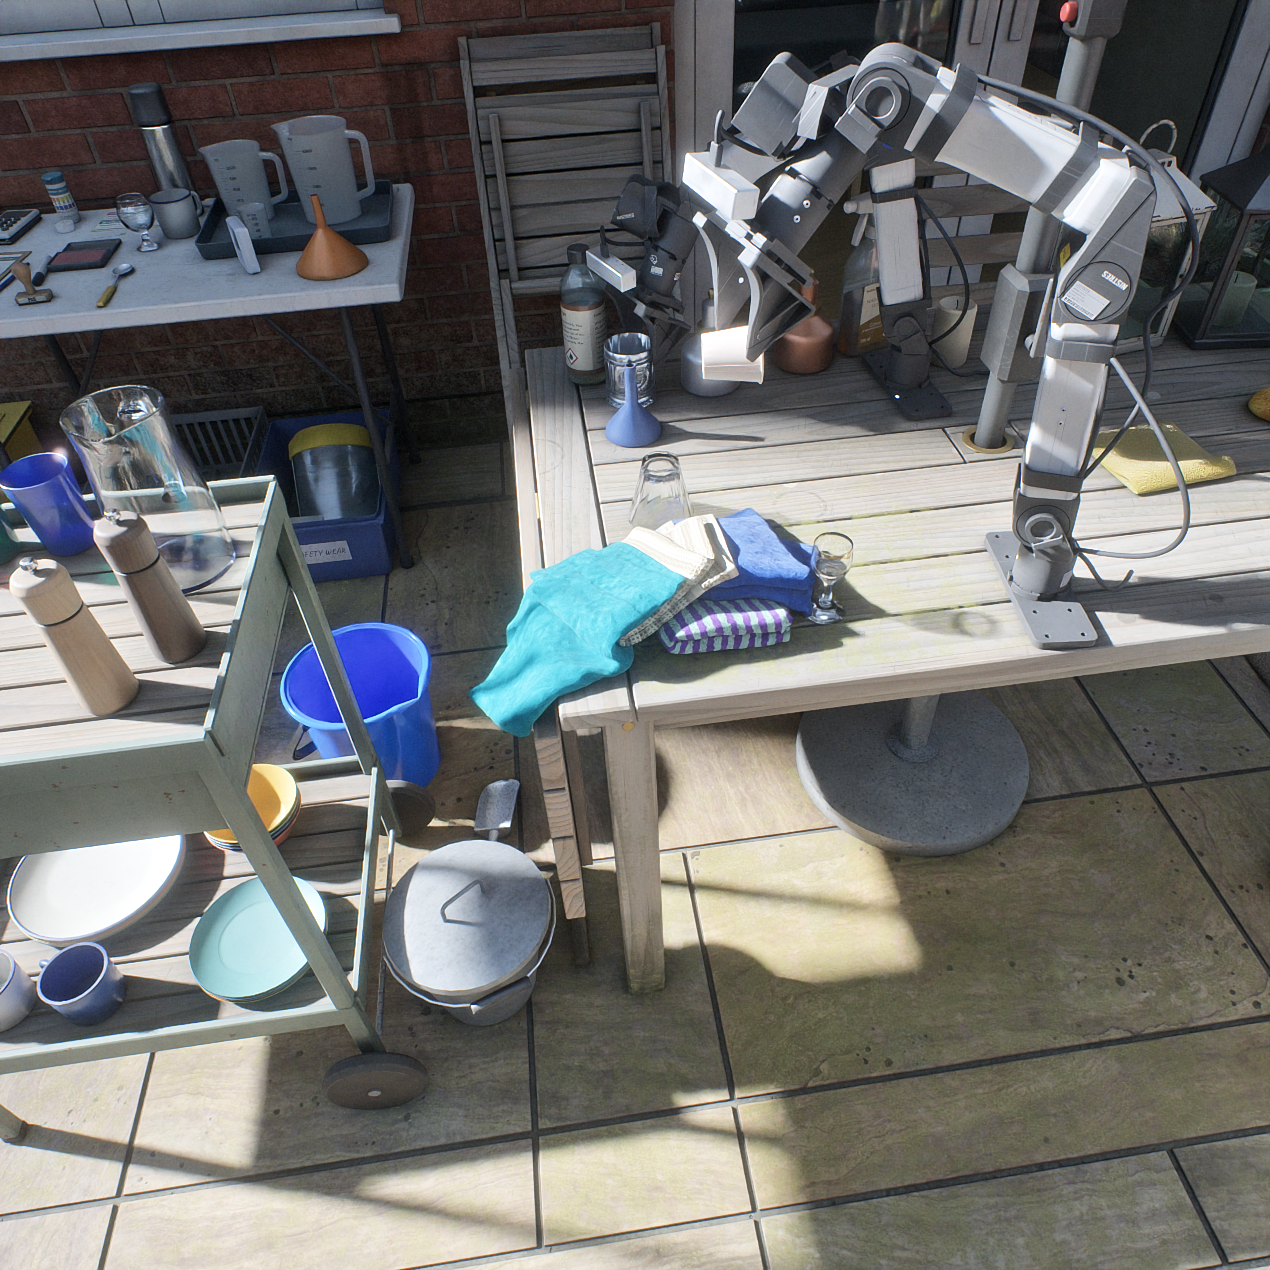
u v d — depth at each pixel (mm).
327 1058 1478
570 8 2086
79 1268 1283
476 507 2543
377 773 1555
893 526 1211
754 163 1239
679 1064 1450
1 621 1051
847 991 1523
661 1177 1337
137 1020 1287
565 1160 1357
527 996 1514
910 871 1680
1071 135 794
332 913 1395
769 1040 1471
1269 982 1508
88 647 889
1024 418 1392
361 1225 1308
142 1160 1380
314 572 2309
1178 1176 1314
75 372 2492
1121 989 1509
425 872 1450
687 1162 1349
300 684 1764
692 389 1463
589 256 1315
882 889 1656
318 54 2081
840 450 1344
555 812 1108
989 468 1296
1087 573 1129
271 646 1186
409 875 1454
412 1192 1335
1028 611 1068
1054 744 1876
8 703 956
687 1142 1369
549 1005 1526
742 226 860
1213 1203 1287
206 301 1810
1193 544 1161
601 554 1134
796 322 912
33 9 2015
